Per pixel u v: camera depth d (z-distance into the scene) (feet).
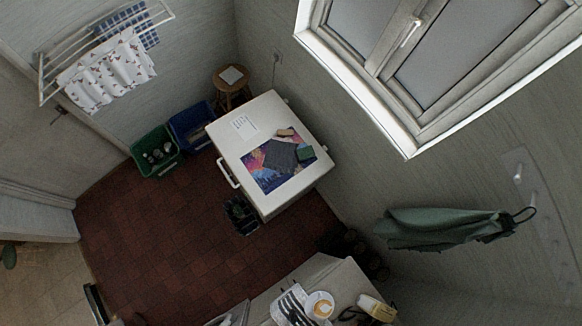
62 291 4.590
